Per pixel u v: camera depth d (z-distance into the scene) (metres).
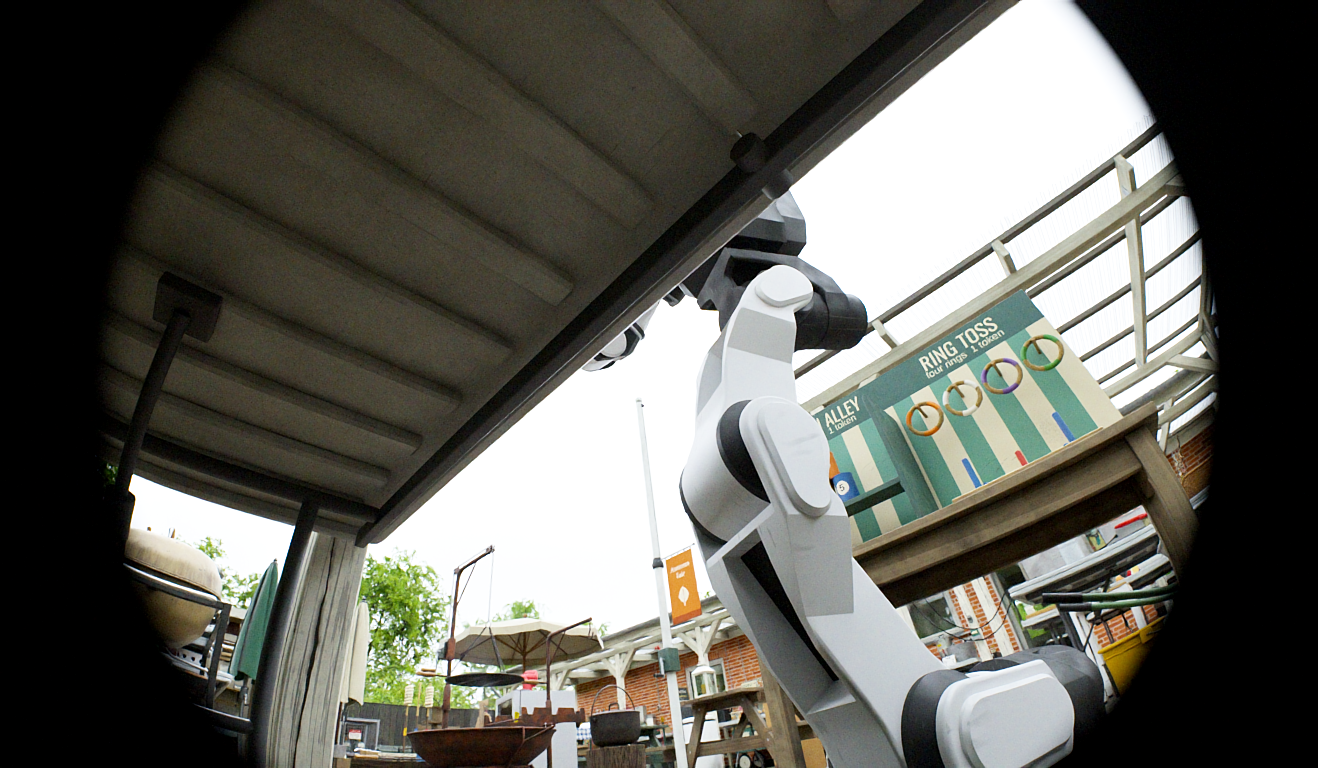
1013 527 1.108
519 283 0.464
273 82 0.314
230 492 0.715
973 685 0.416
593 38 0.330
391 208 0.389
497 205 0.421
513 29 0.319
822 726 0.467
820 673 0.517
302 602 0.739
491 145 0.380
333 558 0.814
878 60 0.314
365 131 0.356
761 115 0.386
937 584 1.506
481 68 0.322
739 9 0.324
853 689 0.424
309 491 0.676
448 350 0.545
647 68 0.350
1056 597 1.474
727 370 0.651
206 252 0.408
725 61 0.352
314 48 0.304
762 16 0.329
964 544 1.176
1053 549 2.260
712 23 0.330
